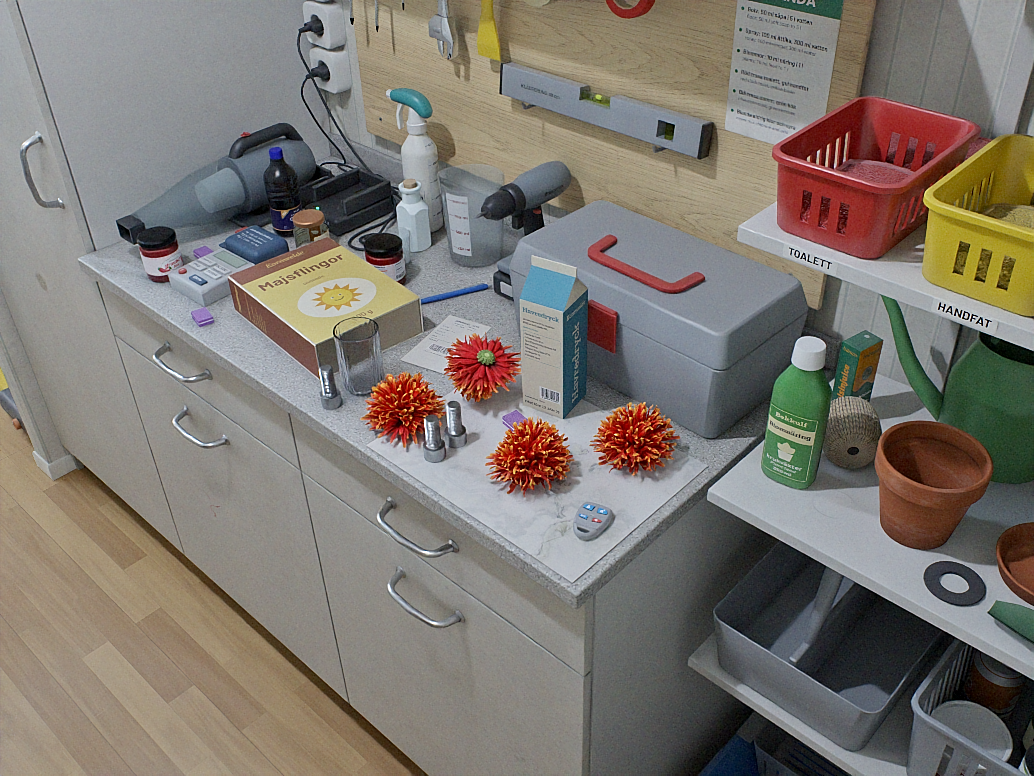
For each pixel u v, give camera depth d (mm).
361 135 2097
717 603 1556
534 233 1521
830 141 1072
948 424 1275
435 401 1406
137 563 2466
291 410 1496
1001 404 1200
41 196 1895
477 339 1470
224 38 1893
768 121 1372
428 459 1365
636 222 1541
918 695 1229
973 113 1208
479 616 1426
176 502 2192
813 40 1273
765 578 1494
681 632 1490
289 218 1862
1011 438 1216
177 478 2108
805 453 1225
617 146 1582
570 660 1302
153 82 1825
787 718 1381
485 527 1268
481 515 1283
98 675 2202
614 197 1637
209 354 1618
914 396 1408
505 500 1304
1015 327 887
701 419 1376
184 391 1840
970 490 1094
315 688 2160
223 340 1620
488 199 1560
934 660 1451
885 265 975
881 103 1088
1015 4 1121
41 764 2031
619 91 1529
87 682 2188
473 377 1420
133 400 2074
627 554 1233
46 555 2496
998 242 875
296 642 2057
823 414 1192
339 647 1891
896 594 1128
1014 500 1238
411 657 1669
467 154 1842
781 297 1364
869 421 1255
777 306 1360
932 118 1057
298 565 1842
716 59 1385
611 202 1646
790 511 1234
